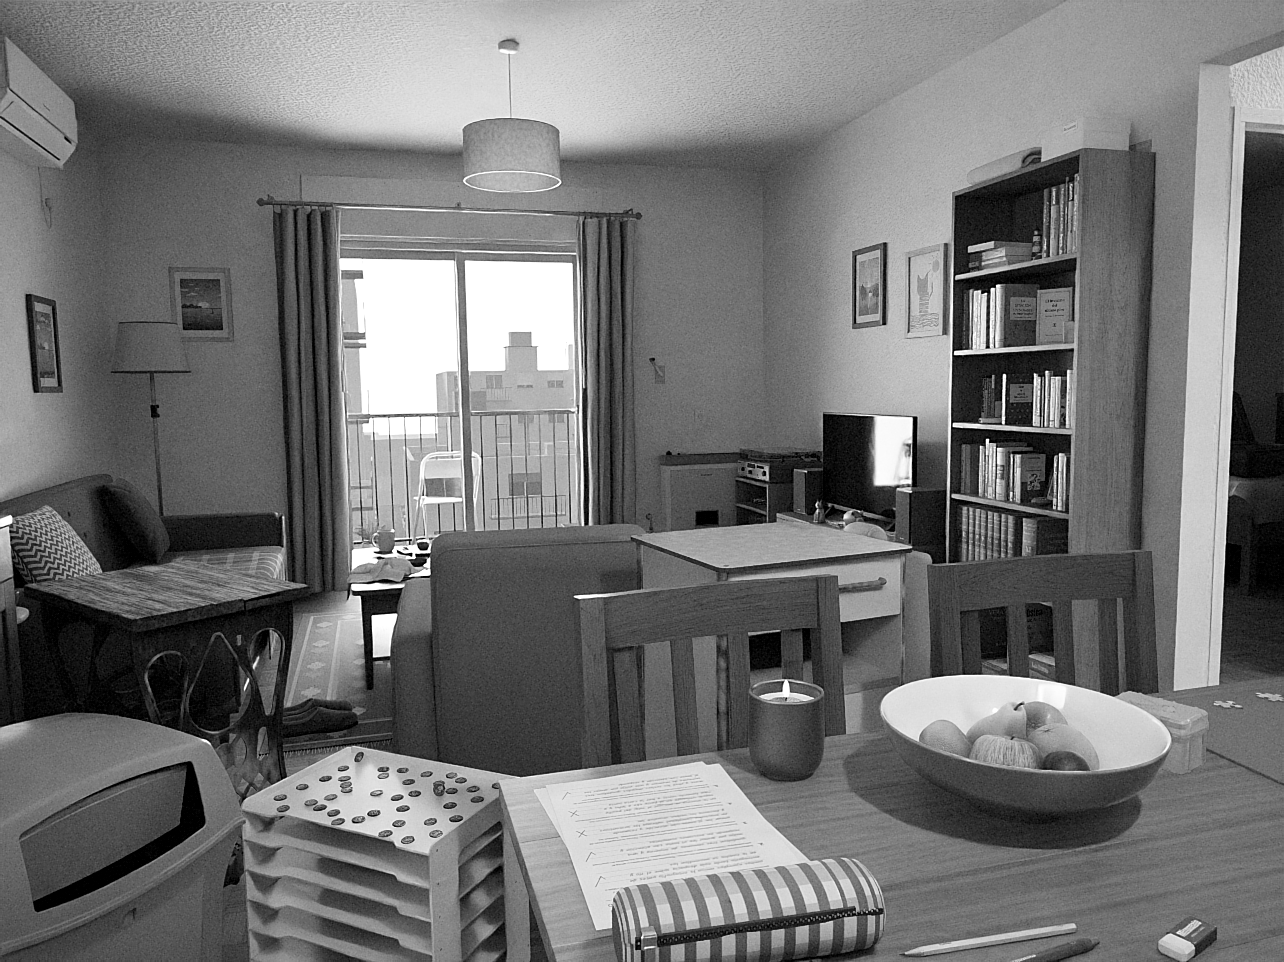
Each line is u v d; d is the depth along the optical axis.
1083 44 3.411
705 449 6.264
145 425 5.298
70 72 4.084
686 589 1.352
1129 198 3.093
